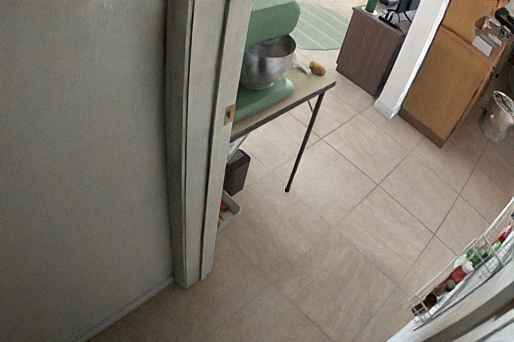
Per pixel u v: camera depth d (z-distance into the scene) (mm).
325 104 2501
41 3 403
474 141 2604
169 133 833
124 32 579
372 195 2035
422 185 2160
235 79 802
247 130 1148
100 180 788
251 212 1828
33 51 453
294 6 1014
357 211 1942
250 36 958
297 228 1811
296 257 1704
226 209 1791
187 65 668
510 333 409
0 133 488
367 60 2553
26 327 865
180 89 713
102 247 962
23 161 572
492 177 2363
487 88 3080
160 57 687
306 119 2360
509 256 721
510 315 449
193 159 894
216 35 661
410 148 2369
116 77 636
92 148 706
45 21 434
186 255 1262
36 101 521
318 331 1476
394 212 1980
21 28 401
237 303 1509
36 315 882
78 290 998
